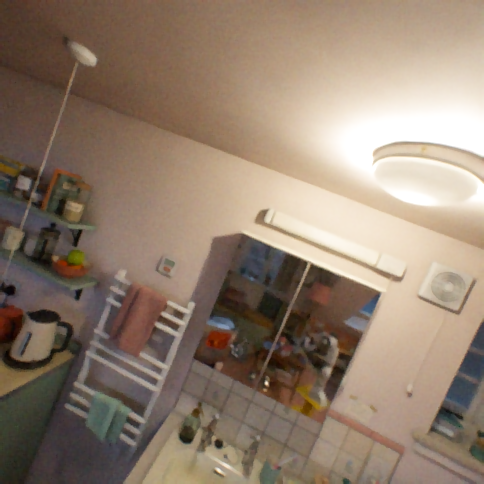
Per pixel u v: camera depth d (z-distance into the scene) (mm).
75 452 1476
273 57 467
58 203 1342
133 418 1311
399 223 1201
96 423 1324
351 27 349
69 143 1462
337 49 393
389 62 379
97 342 1352
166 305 1307
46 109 1482
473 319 1160
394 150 577
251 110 718
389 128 536
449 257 1171
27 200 1375
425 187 567
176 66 646
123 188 1414
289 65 471
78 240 1455
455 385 1457
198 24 465
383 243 1213
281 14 373
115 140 1419
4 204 1532
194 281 1357
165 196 1377
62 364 1364
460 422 1371
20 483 1488
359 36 357
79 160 1454
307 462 1269
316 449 1261
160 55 626
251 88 603
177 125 1186
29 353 1243
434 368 1186
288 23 383
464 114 421
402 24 320
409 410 1204
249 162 1306
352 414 1241
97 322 1448
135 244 1407
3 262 1537
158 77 755
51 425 1498
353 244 1161
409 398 1203
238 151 1201
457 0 276
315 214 1259
